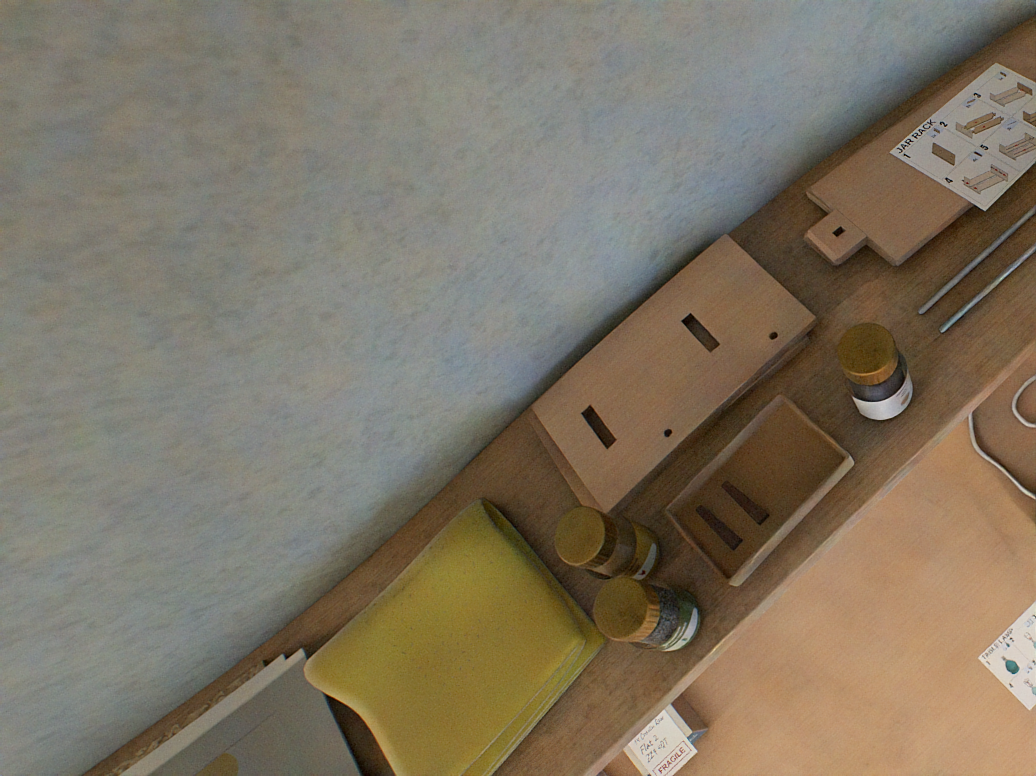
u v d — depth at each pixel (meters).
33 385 0.254
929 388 0.488
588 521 0.374
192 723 0.390
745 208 0.545
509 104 0.328
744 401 0.486
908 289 0.521
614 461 0.450
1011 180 0.539
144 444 0.292
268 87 0.244
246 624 0.395
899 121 0.582
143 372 0.274
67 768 0.375
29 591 0.300
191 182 0.246
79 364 0.259
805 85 0.500
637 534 0.407
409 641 0.387
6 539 0.281
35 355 0.248
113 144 0.226
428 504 0.456
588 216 0.424
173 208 0.247
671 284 0.508
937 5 0.544
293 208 0.276
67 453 0.275
